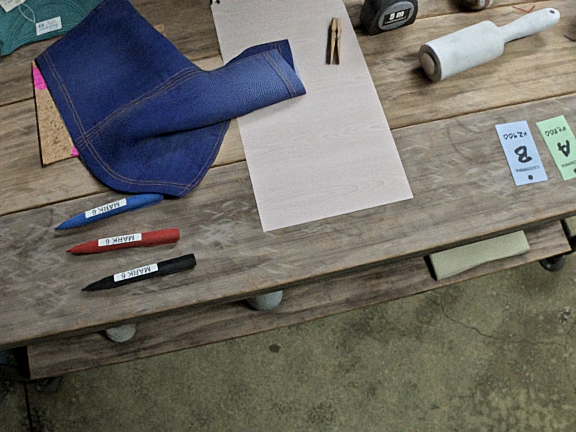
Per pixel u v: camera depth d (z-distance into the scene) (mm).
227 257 630
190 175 656
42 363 1274
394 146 677
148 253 631
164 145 675
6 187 659
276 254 631
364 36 737
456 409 1388
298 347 1449
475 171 667
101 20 724
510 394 1399
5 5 748
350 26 742
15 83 714
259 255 630
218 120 671
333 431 1372
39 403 1388
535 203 653
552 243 1382
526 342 1448
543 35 743
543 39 740
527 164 670
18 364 1424
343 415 1386
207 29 741
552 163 672
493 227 642
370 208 650
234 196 656
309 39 734
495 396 1398
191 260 613
